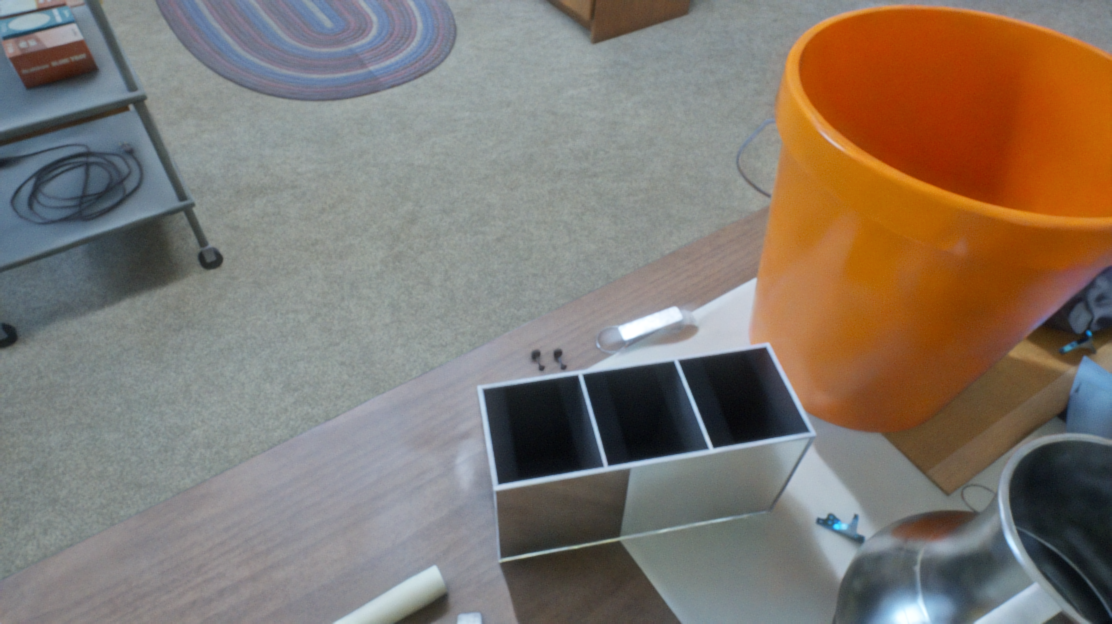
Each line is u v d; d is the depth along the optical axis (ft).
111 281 5.625
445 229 6.120
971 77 1.866
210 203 6.286
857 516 1.734
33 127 4.312
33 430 4.694
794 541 1.784
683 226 6.229
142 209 5.145
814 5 9.212
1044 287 1.413
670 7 8.699
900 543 1.407
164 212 5.152
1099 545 1.255
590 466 1.643
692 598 1.683
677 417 1.712
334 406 4.883
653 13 8.601
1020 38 1.762
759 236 2.559
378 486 1.862
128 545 1.740
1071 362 2.177
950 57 1.856
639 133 7.173
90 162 5.463
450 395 2.062
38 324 5.315
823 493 1.876
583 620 1.645
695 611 1.663
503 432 1.771
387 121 7.224
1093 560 1.284
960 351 1.609
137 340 5.235
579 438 1.744
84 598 1.653
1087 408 1.914
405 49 8.162
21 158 5.521
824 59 1.790
